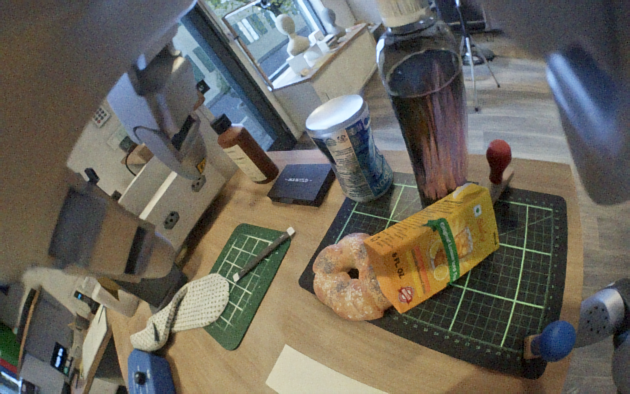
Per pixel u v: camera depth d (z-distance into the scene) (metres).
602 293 0.133
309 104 1.969
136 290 0.289
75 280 0.942
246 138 0.360
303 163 0.405
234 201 0.445
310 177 0.342
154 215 0.347
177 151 0.092
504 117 1.205
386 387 0.141
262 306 0.258
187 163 0.104
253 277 0.292
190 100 0.080
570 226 0.121
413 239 0.136
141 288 0.296
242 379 0.201
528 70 1.284
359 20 2.874
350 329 0.193
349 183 0.253
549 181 0.157
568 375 0.275
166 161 0.097
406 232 0.148
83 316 0.952
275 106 2.104
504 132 1.146
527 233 0.148
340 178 0.263
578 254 0.103
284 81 2.007
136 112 0.064
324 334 0.202
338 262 0.216
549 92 1.042
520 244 0.148
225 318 0.268
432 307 0.165
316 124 0.229
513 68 1.406
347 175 0.244
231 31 1.588
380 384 0.145
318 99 1.865
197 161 0.110
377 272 0.164
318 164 0.353
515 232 0.157
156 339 0.269
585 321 0.149
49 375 0.575
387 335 0.173
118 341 0.355
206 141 0.460
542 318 0.100
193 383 0.219
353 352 0.177
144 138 0.080
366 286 0.188
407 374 0.141
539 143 0.940
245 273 0.298
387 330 0.173
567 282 0.100
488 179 0.187
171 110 0.068
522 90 1.222
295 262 0.278
